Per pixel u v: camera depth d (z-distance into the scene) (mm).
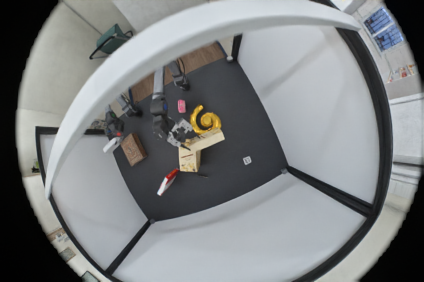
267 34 407
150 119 865
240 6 62
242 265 261
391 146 74
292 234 313
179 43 62
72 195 265
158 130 406
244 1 62
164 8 840
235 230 501
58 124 377
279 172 853
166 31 61
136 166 851
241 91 875
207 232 554
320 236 218
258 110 870
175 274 245
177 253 403
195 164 696
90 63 735
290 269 158
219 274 237
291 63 388
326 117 335
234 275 218
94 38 730
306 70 334
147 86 1638
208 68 881
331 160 365
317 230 253
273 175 852
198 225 653
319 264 111
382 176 96
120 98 644
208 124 838
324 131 370
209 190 847
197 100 871
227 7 62
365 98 151
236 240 423
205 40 70
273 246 302
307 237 254
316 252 165
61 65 298
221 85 876
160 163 853
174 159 855
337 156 324
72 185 301
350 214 195
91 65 756
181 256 377
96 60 842
